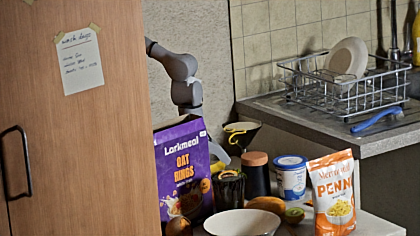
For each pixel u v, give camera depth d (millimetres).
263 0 3545
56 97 2556
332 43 3725
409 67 3358
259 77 3598
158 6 3363
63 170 2604
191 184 3010
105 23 2583
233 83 3563
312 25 3667
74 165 2617
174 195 2974
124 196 2705
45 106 2546
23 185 2558
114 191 2688
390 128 3195
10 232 2573
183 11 3412
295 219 2996
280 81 3484
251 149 3554
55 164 2590
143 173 2720
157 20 3371
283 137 3387
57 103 2561
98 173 2655
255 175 3186
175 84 3074
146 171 2723
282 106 3498
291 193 3167
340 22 3725
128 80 2645
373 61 3835
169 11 3387
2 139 2507
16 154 2533
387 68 3833
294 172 3145
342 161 2882
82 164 2627
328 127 3239
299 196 3176
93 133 2626
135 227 2740
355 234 2929
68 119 2584
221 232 2880
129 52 2631
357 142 3107
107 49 2599
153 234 2772
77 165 2621
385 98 3428
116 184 2687
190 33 3441
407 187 3458
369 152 3099
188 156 2986
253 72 3582
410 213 3471
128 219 2725
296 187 3163
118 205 2702
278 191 3197
